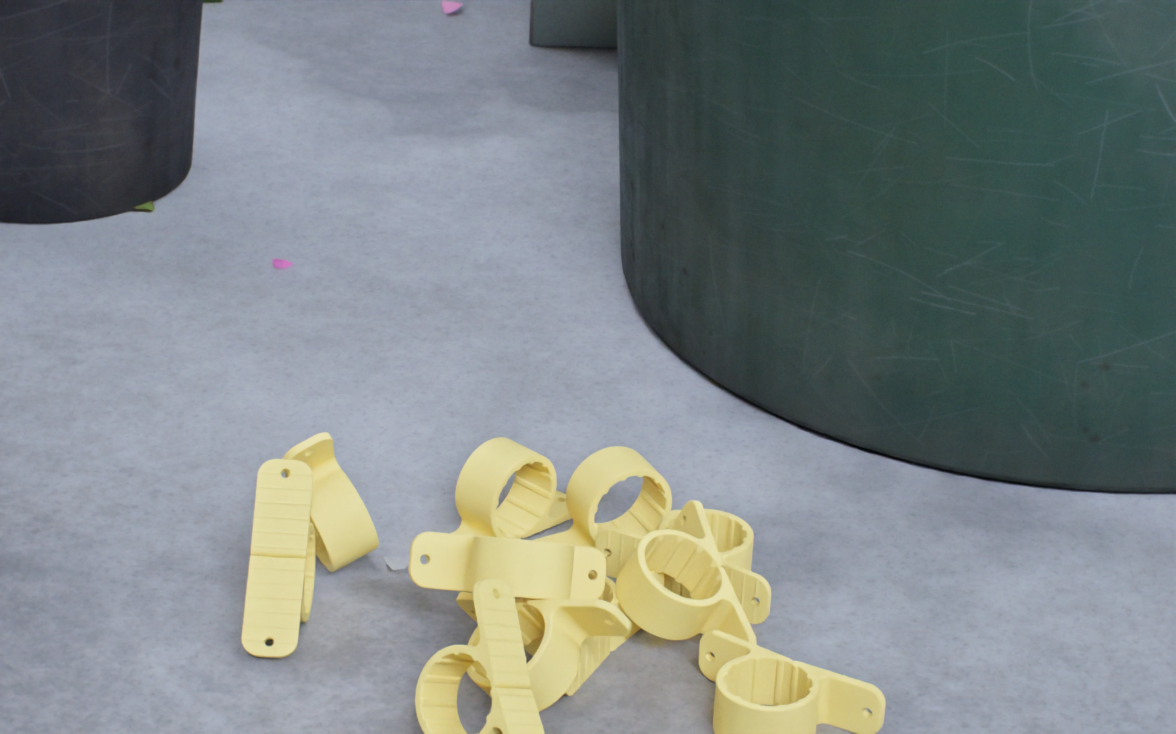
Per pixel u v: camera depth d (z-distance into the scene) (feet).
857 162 3.702
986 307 3.713
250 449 3.842
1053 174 3.598
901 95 3.624
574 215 4.558
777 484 3.818
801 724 3.251
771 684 3.339
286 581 3.394
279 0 5.372
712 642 3.370
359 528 3.514
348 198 4.580
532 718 3.190
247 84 4.993
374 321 4.196
